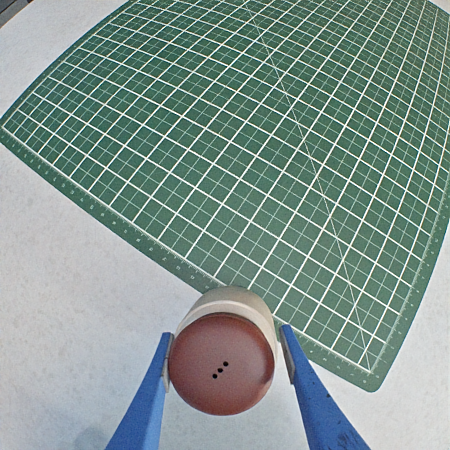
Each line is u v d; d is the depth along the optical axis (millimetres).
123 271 211
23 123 244
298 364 92
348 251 216
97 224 220
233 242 216
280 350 198
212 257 212
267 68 263
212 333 96
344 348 196
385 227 221
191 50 269
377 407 186
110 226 217
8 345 191
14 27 301
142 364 193
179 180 228
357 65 270
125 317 202
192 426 182
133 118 244
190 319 122
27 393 181
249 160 234
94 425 178
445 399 185
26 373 186
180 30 278
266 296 206
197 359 93
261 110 248
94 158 233
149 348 196
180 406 186
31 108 249
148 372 91
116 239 217
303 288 208
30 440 169
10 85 264
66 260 212
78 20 293
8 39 292
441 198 230
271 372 94
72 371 189
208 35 276
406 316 202
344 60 271
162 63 263
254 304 140
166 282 210
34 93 255
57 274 208
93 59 266
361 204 226
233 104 249
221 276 209
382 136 245
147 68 261
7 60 278
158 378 88
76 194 224
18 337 193
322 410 72
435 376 191
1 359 187
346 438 61
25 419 174
